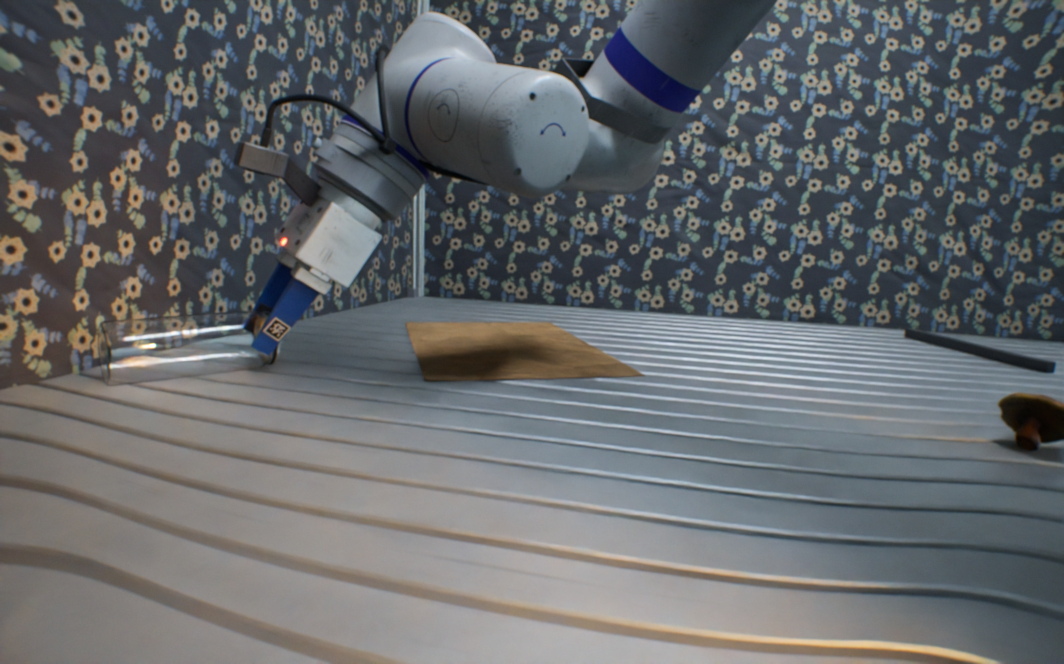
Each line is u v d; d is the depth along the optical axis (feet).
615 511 1.085
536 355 2.359
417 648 0.695
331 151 1.902
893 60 3.307
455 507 1.066
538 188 1.657
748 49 3.510
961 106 3.241
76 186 1.727
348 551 0.905
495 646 0.707
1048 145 3.156
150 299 2.099
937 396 1.942
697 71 1.780
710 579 0.895
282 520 0.986
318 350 2.313
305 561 0.874
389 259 3.838
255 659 0.639
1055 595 0.803
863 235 3.500
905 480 1.254
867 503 1.130
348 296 3.410
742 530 1.034
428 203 4.118
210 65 2.248
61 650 0.624
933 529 0.995
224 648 0.649
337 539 0.938
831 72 3.413
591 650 0.706
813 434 1.538
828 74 3.419
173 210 2.170
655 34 1.732
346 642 0.695
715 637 0.739
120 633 0.646
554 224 3.931
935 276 3.424
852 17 3.329
